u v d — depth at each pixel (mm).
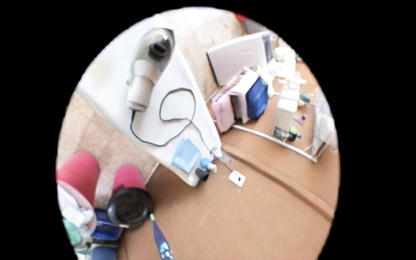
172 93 357
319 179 343
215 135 680
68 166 330
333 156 291
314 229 273
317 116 398
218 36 916
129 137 320
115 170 962
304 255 251
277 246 373
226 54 850
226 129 893
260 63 682
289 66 838
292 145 535
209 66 1166
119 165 982
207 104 1387
